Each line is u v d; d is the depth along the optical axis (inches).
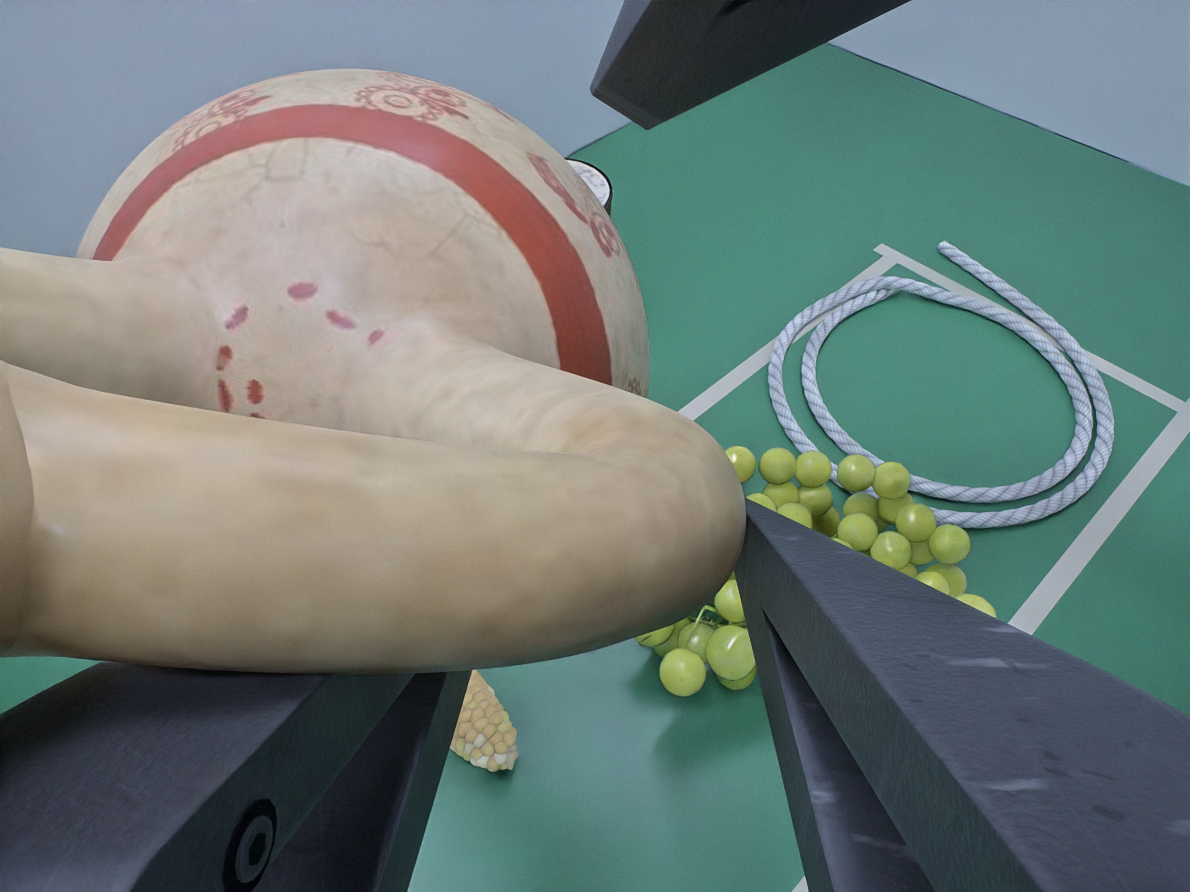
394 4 23.41
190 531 2.10
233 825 1.99
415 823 3.36
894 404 23.66
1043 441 22.74
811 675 3.08
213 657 2.24
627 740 17.52
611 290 6.64
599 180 20.97
